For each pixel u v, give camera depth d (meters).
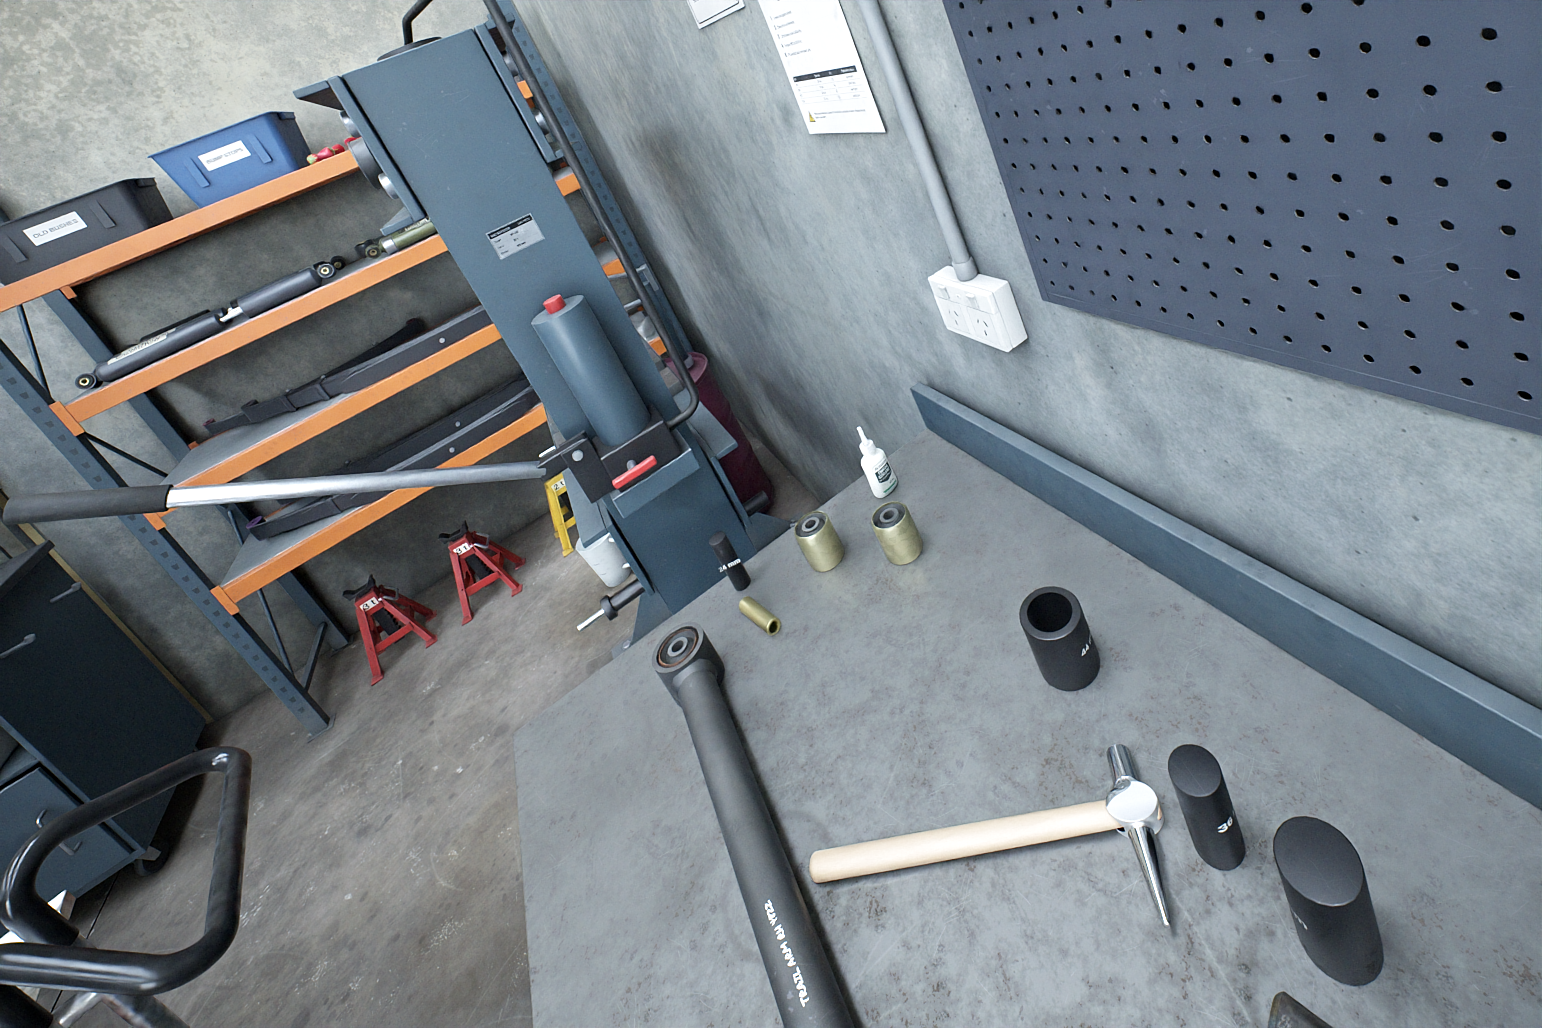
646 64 1.634
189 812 2.311
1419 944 0.453
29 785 1.922
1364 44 0.381
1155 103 0.487
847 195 1.043
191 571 2.212
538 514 3.168
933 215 0.859
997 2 0.567
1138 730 0.627
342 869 1.894
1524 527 0.435
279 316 2.245
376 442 2.849
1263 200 0.454
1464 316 0.386
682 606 1.295
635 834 0.715
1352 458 0.517
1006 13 0.565
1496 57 0.321
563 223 1.130
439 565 3.004
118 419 2.481
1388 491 0.505
